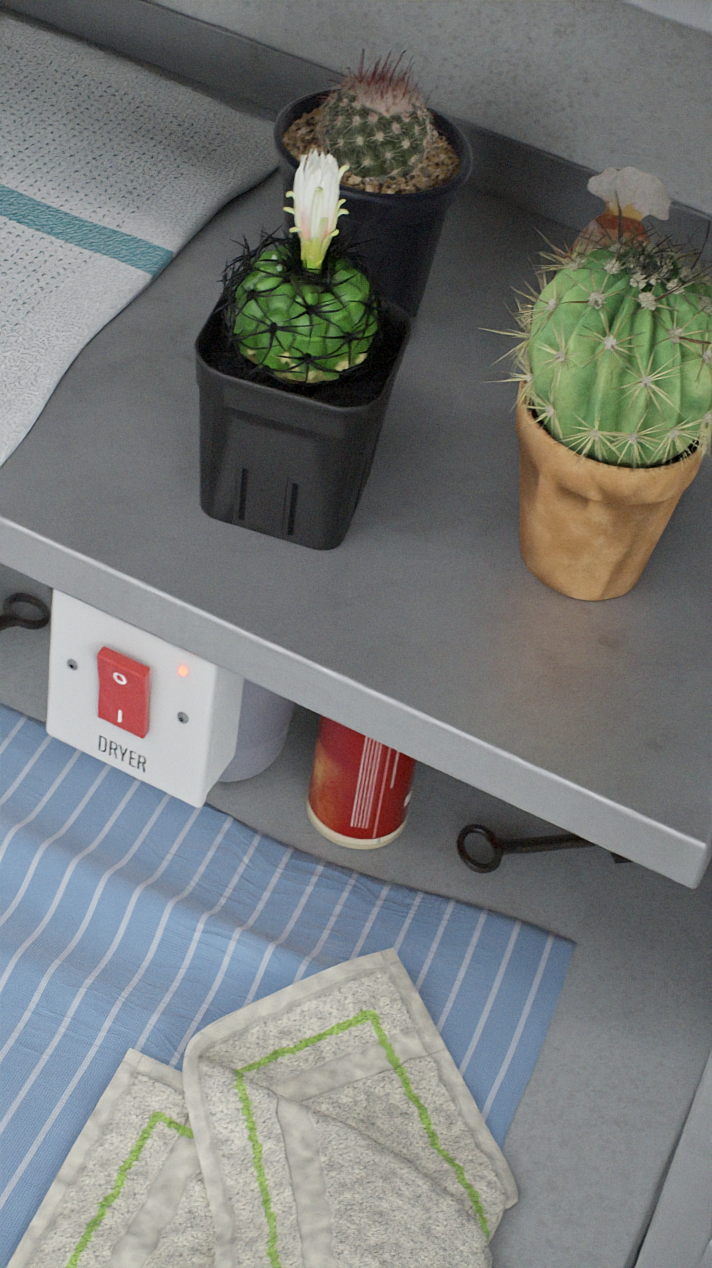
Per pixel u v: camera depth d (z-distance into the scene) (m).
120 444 1.025
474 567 0.996
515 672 0.949
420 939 1.290
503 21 1.185
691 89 1.156
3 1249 1.100
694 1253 0.864
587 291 0.910
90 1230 1.103
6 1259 1.096
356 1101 1.193
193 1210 1.129
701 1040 1.266
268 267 0.943
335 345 0.933
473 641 0.959
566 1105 1.218
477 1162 1.166
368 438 0.956
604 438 0.925
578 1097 1.224
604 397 0.909
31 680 1.402
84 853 1.291
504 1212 1.161
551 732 0.924
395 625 0.960
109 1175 1.137
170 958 1.250
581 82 1.183
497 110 1.215
